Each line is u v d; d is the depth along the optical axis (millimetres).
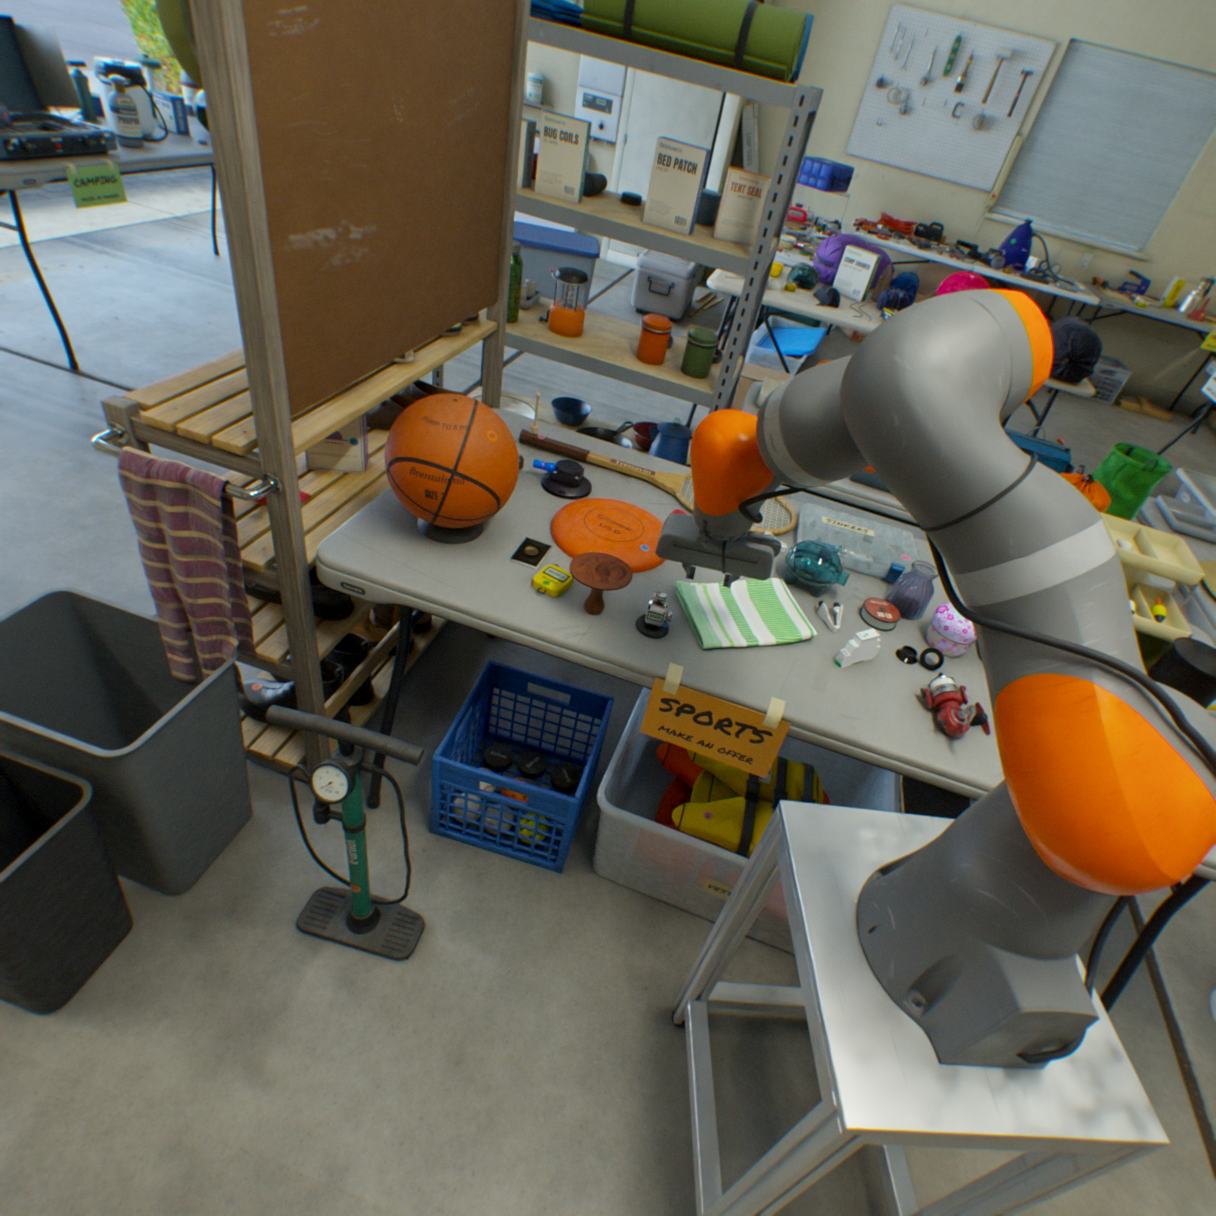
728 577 1240
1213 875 1109
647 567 1384
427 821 1701
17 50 2768
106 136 2801
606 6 1609
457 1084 1306
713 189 5563
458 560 1296
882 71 5262
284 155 969
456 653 2149
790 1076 1428
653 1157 1280
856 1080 762
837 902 924
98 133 2808
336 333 1202
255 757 1698
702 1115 1224
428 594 1211
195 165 3199
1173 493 4456
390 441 1210
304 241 1059
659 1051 1416
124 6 6040
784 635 1290
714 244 1827
